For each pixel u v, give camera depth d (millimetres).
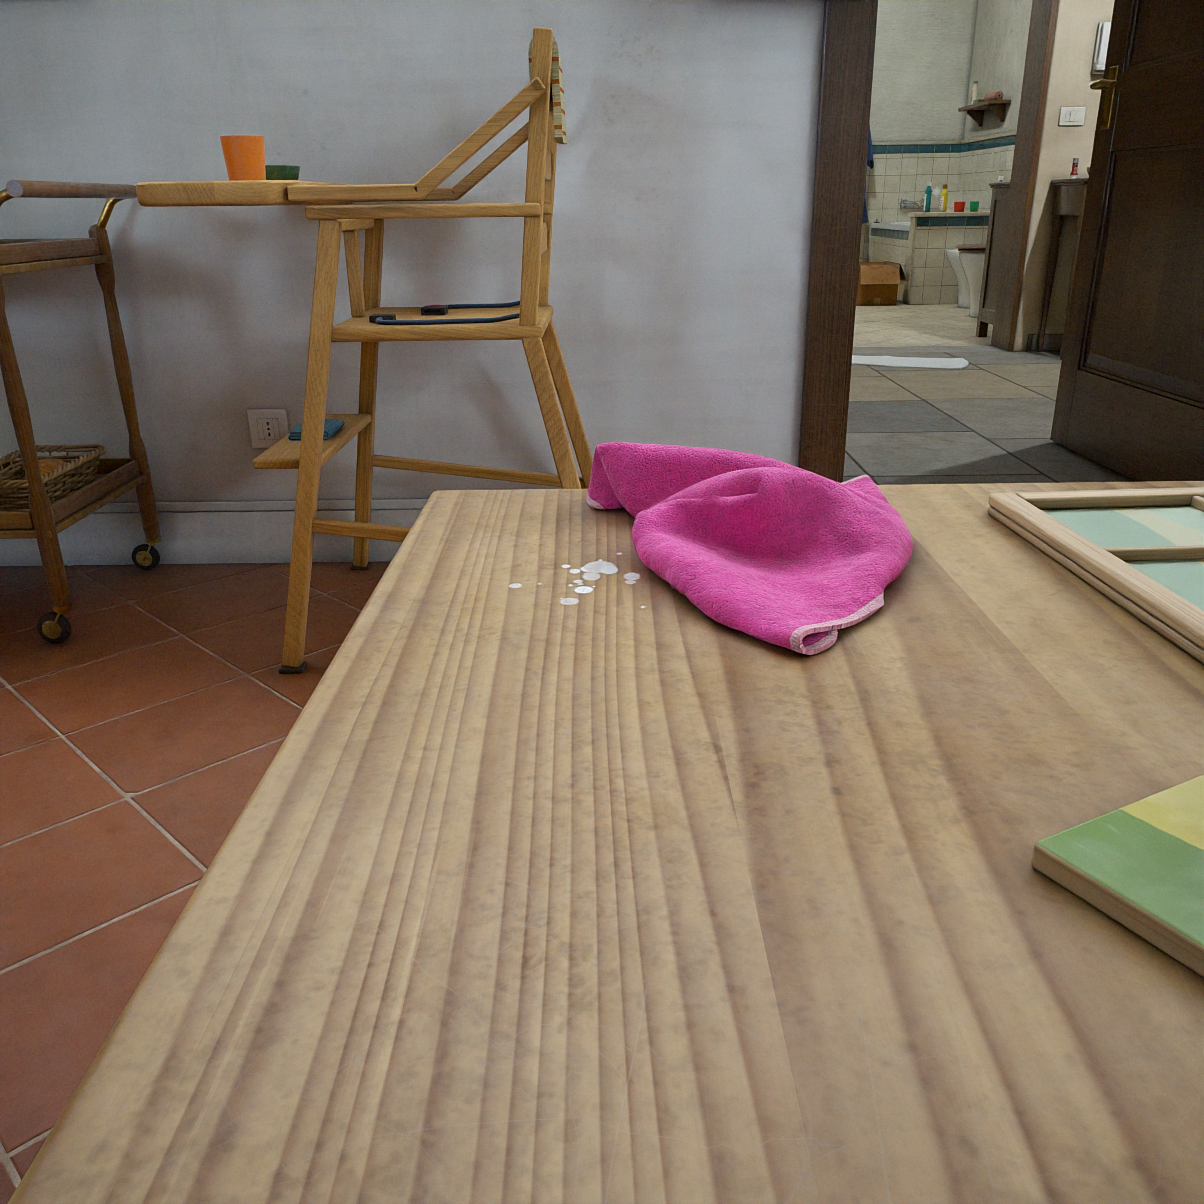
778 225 2058
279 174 1768
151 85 1969
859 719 338
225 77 1963
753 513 479
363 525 1703
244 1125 192
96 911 1166
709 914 247
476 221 2056
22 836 1310
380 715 346
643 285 2100
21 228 2063
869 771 307
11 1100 919
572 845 274
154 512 2215
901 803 291
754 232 2062
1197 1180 178
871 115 8584
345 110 1984
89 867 1244
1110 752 316
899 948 234
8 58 1953
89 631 1943
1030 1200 175
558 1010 218
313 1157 185
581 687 363
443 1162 184
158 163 2019
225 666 1786
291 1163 184
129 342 2144
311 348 1630
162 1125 192
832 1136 188
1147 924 233
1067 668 373
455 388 2177
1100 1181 178
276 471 2244
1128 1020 213
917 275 7686
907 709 344
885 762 312
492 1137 188
